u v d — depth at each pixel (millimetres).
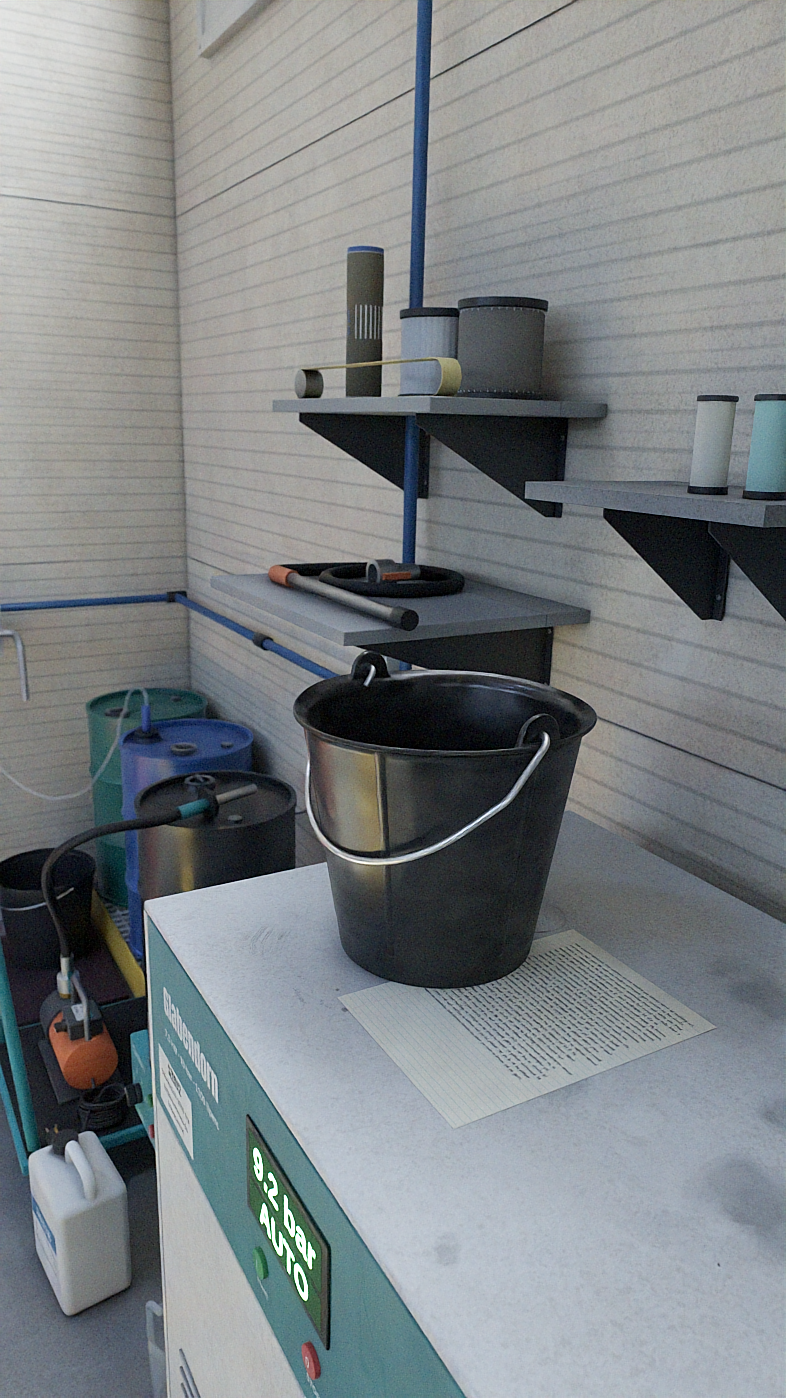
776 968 1029
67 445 2889
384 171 1847
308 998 954
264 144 2296
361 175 1923
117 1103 2022
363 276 1628
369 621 1350
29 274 2729
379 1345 680
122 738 2636
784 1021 936
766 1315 623
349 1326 725
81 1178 1766
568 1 1375
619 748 1458
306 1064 856
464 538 1752
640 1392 571
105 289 2834
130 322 2891
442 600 1527
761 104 1123
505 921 961
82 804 3185
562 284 1451
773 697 1203
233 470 2704
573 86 1385
